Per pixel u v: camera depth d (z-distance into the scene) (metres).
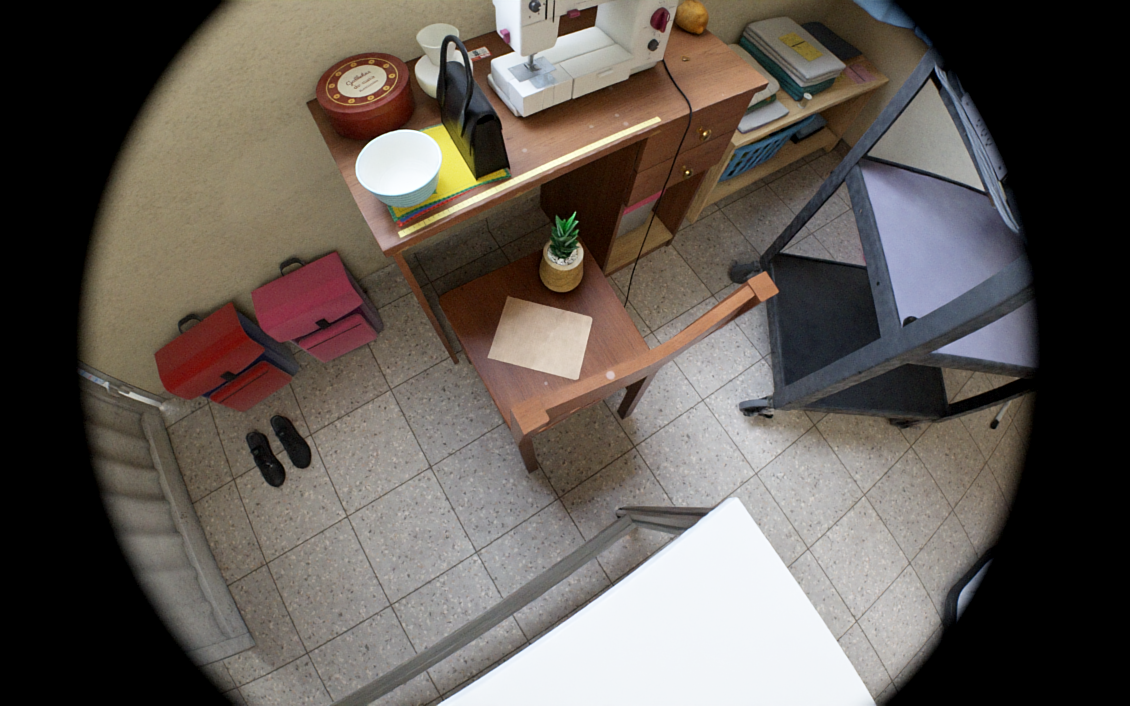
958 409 1.239
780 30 1.375
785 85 1.388
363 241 1.323
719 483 1.357
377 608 1.173
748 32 1.395
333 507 1.265
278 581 1.175
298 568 1.194
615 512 1.287
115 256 0.823
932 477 1.393
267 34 0.686
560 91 0.806
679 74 0.934
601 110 0.873
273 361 1.265
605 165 1.123
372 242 1.351
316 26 0.732
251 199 0.965
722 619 0.522
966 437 1.453
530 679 0.488
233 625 1.059
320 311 1.174
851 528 1.321
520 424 0.477
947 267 0.903
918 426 1.391
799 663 0.504
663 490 1.341
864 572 1.271
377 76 0.781
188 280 1.030
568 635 0.508
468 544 1.254
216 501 1.240
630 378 0.539
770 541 1.299
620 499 1.324
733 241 1.694
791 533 1.310
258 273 1.168
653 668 0.498
